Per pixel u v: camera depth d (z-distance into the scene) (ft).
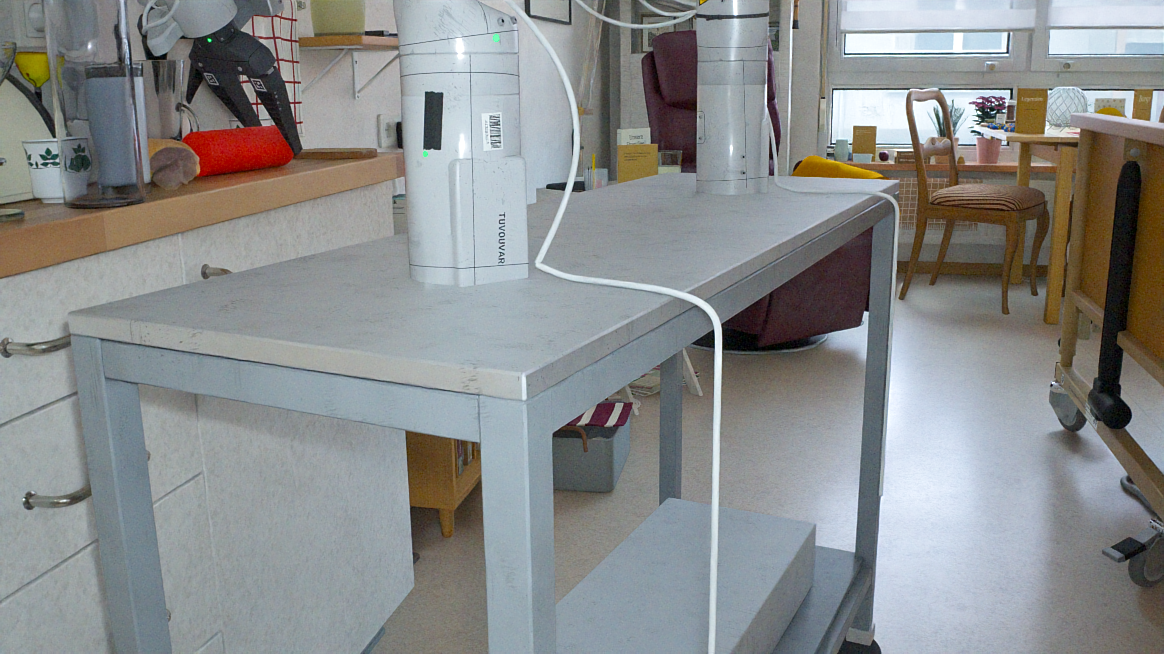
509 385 1.813
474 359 1.889
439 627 6.131
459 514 7.735
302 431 4.553
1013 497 7.866
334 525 4.898
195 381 2.187
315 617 4.735
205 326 2.173
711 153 4.434
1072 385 8.764
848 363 11.618
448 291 2.496
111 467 2.376
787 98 15.675
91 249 3.017
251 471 4.142
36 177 3.268
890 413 9.884
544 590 1.942
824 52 16.523
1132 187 7.327
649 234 3.349
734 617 4.153
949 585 6.527
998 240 16.127
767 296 11.200
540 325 2.141
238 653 4.086
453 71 2.454
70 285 3.073
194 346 2.158
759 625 4.237
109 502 2.408
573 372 1.966
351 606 5.114
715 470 2.426
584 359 2.004
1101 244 8.403
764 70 4.383
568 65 14.428
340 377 1.999
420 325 2.156
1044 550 6.973
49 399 3.003
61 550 3.072
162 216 3.347
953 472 8.390
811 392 10.580
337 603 4.957
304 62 7.081
